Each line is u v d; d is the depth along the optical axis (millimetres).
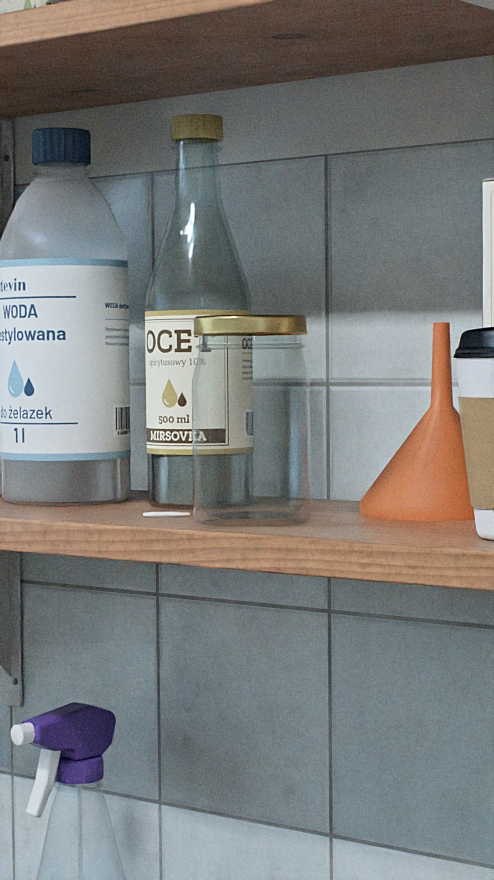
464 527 970
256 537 939
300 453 1192
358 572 899
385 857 1164
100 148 1292
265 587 1216
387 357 1145
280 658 1211
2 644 1359
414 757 1147
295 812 1209
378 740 1163
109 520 1034
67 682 1337
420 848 1147
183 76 1153
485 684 1111
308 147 1177
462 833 1127
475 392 884
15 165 1346
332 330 1171
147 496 1215
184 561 970
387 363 1146
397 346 1140
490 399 877
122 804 1308
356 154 1153
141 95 1234
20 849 1377
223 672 1242
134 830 1302
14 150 1346
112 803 1314
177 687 1269
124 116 1276
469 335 888
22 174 1342
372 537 920
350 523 1000
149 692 1286
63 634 1337
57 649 1342
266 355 1206
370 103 1145
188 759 1266
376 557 891
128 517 1052
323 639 1187
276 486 1206
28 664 1362
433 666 1134
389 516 1025
